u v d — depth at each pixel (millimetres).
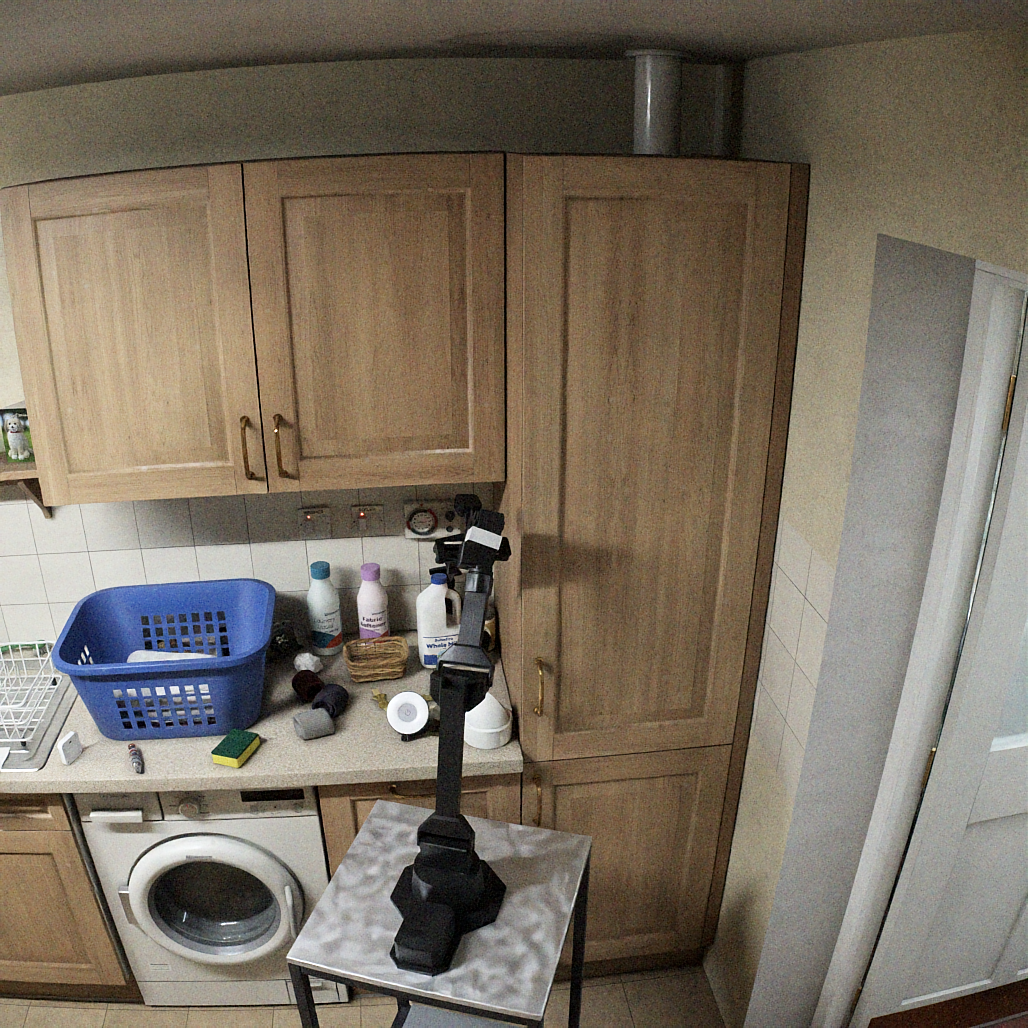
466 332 1978
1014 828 1946
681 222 1674
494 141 2110
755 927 2156
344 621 2573
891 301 1492
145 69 1775
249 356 1930
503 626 2373
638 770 2177
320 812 2219
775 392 1834
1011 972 2179
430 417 2037
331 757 2075
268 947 2266
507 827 1884
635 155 1663
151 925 2196
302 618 2554
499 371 2013
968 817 1884
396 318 1940
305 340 1936
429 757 2080
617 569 1951
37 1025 2284
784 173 1654
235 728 2139
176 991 2371
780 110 1761
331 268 1879
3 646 2433
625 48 1774
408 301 1928
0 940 2189
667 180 1638
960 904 2029
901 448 1607
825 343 1675
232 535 2429
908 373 1549
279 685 2343
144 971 2324
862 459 1606
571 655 2025
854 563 1691
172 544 2418
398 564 2524
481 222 1879
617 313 1731
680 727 2140
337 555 2491
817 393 1726
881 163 1398
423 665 2422
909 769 1844
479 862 1678
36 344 1852
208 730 2123
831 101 1539
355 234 1857
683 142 2160
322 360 1956
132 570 2432
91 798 2065
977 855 1962
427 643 2387
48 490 1986
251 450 2014
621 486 1876
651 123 1842
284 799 2125
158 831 2130
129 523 2378
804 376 1779
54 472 1971
